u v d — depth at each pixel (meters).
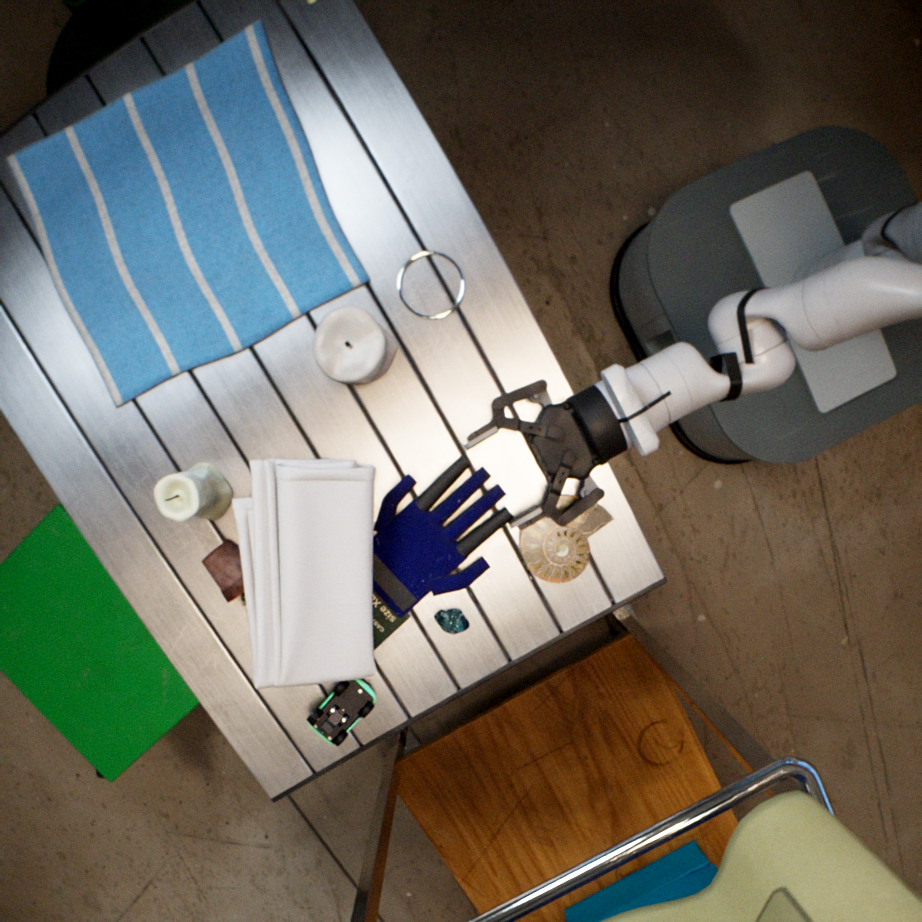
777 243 1.111
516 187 1.295
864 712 1.788
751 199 1.081
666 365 0.769
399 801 1.770
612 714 1.499
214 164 0.698
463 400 0.831
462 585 0.889
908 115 1.270
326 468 0.770
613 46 1.196
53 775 1.663
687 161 1.296
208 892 1.817
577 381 1.450
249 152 0.697
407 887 1.860
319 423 0.825
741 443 1.246
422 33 1.159
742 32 1.193
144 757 1.669
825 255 1.050
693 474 1.541
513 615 0.934
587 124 1.256
